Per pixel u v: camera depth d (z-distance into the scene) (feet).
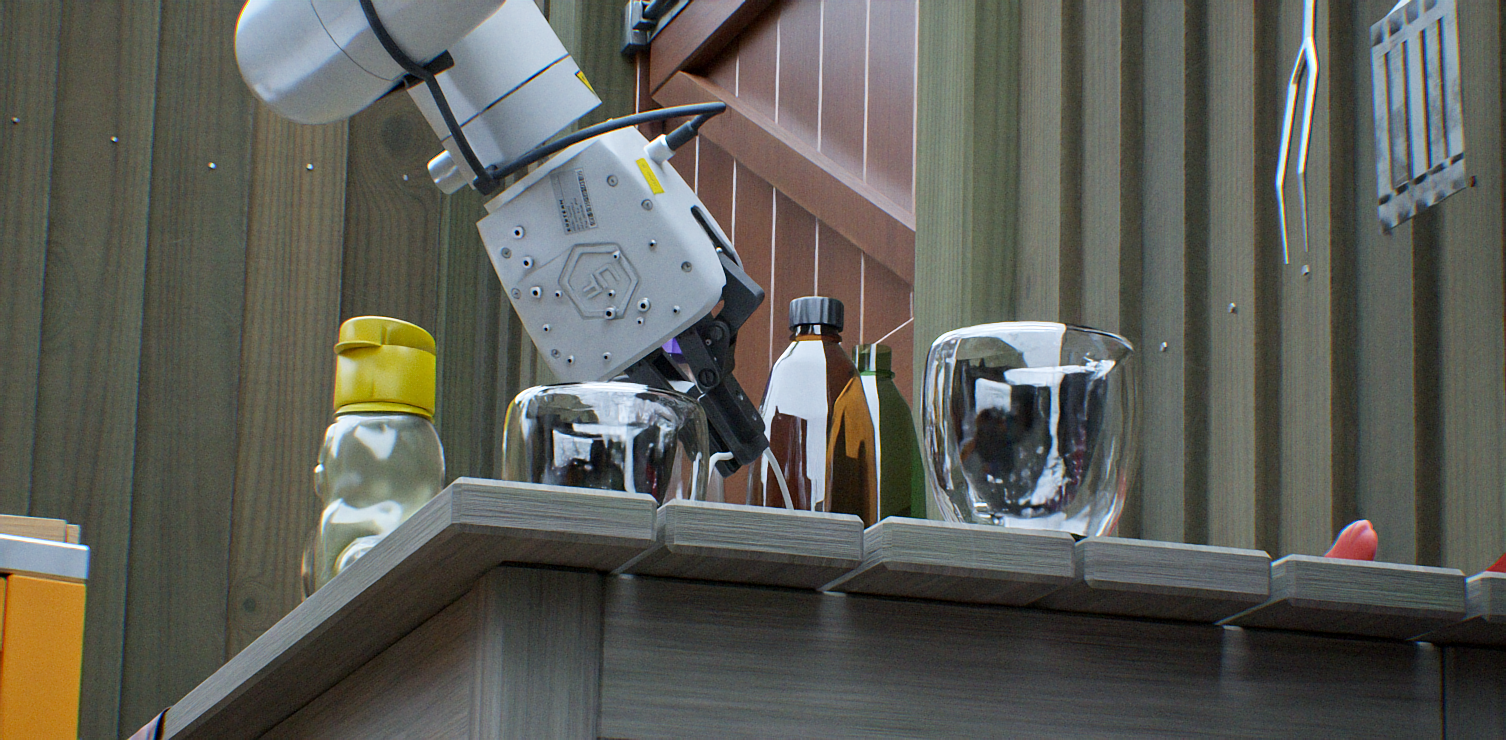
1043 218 8.860
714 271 6.700
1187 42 8.166
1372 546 6.095
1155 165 8.326
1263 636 6.067
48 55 13.643
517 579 5.730
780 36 11.408
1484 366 6.868
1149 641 6.010
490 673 5.712
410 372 6.883
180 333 13.609
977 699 5.911
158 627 13.391
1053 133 8.817
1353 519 7.347
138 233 13.611
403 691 6.255
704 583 5.826
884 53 10.553
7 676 5.963
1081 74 8.798
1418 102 6.751
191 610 13.420
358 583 6.068
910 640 5.899
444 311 13.818
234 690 6.906
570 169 6.710
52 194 13.591
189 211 13.702
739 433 6.804
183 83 13.792
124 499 13.416
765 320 11.300
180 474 13.509
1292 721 6.053
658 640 5.786
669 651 5.787
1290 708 6.056
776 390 11.150
